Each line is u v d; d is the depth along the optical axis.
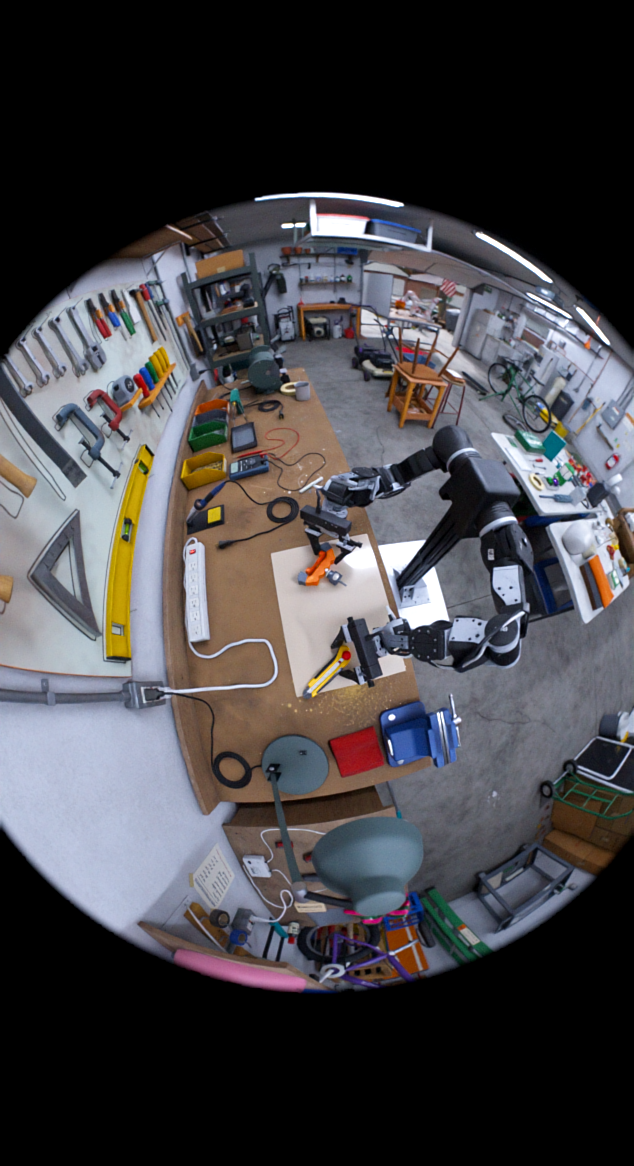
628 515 0.731
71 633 0.256
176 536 0.694
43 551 0.204
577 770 0.853
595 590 0.729
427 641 0.385
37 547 0.190
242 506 0.771
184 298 0.511
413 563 0.879
